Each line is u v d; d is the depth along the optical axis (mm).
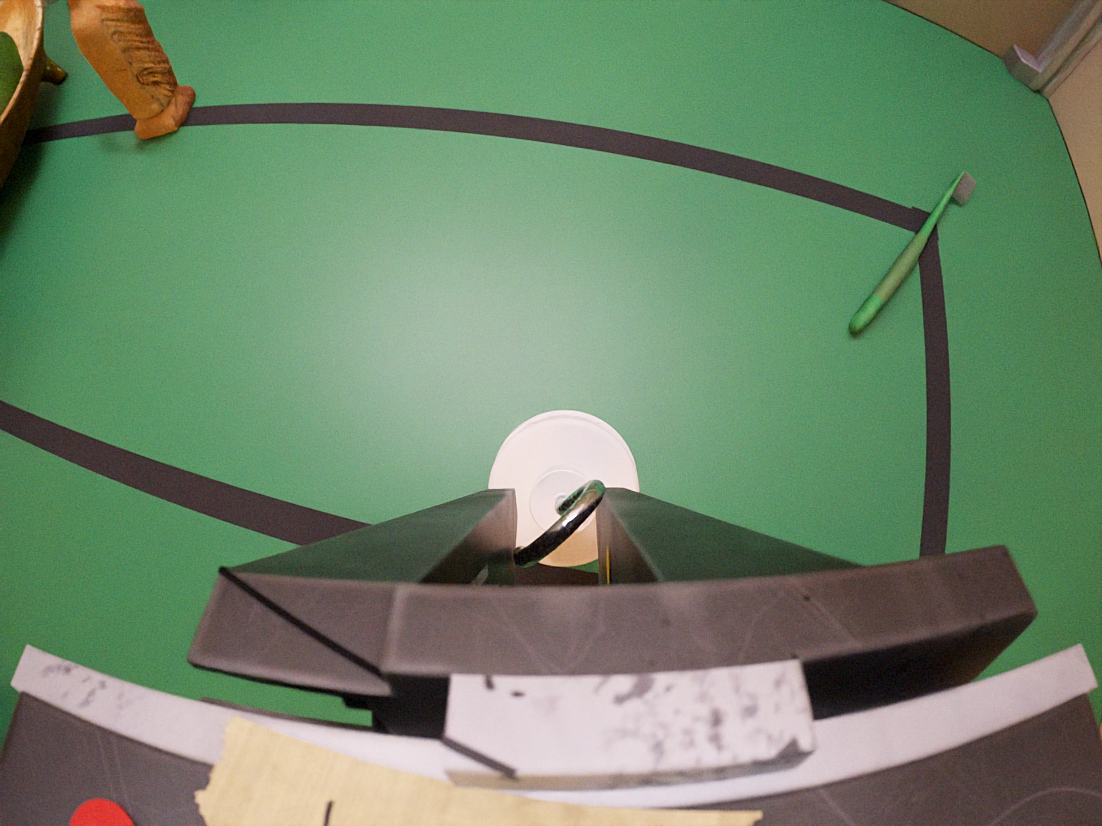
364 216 305
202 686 237
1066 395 289
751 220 309
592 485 116
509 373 283
